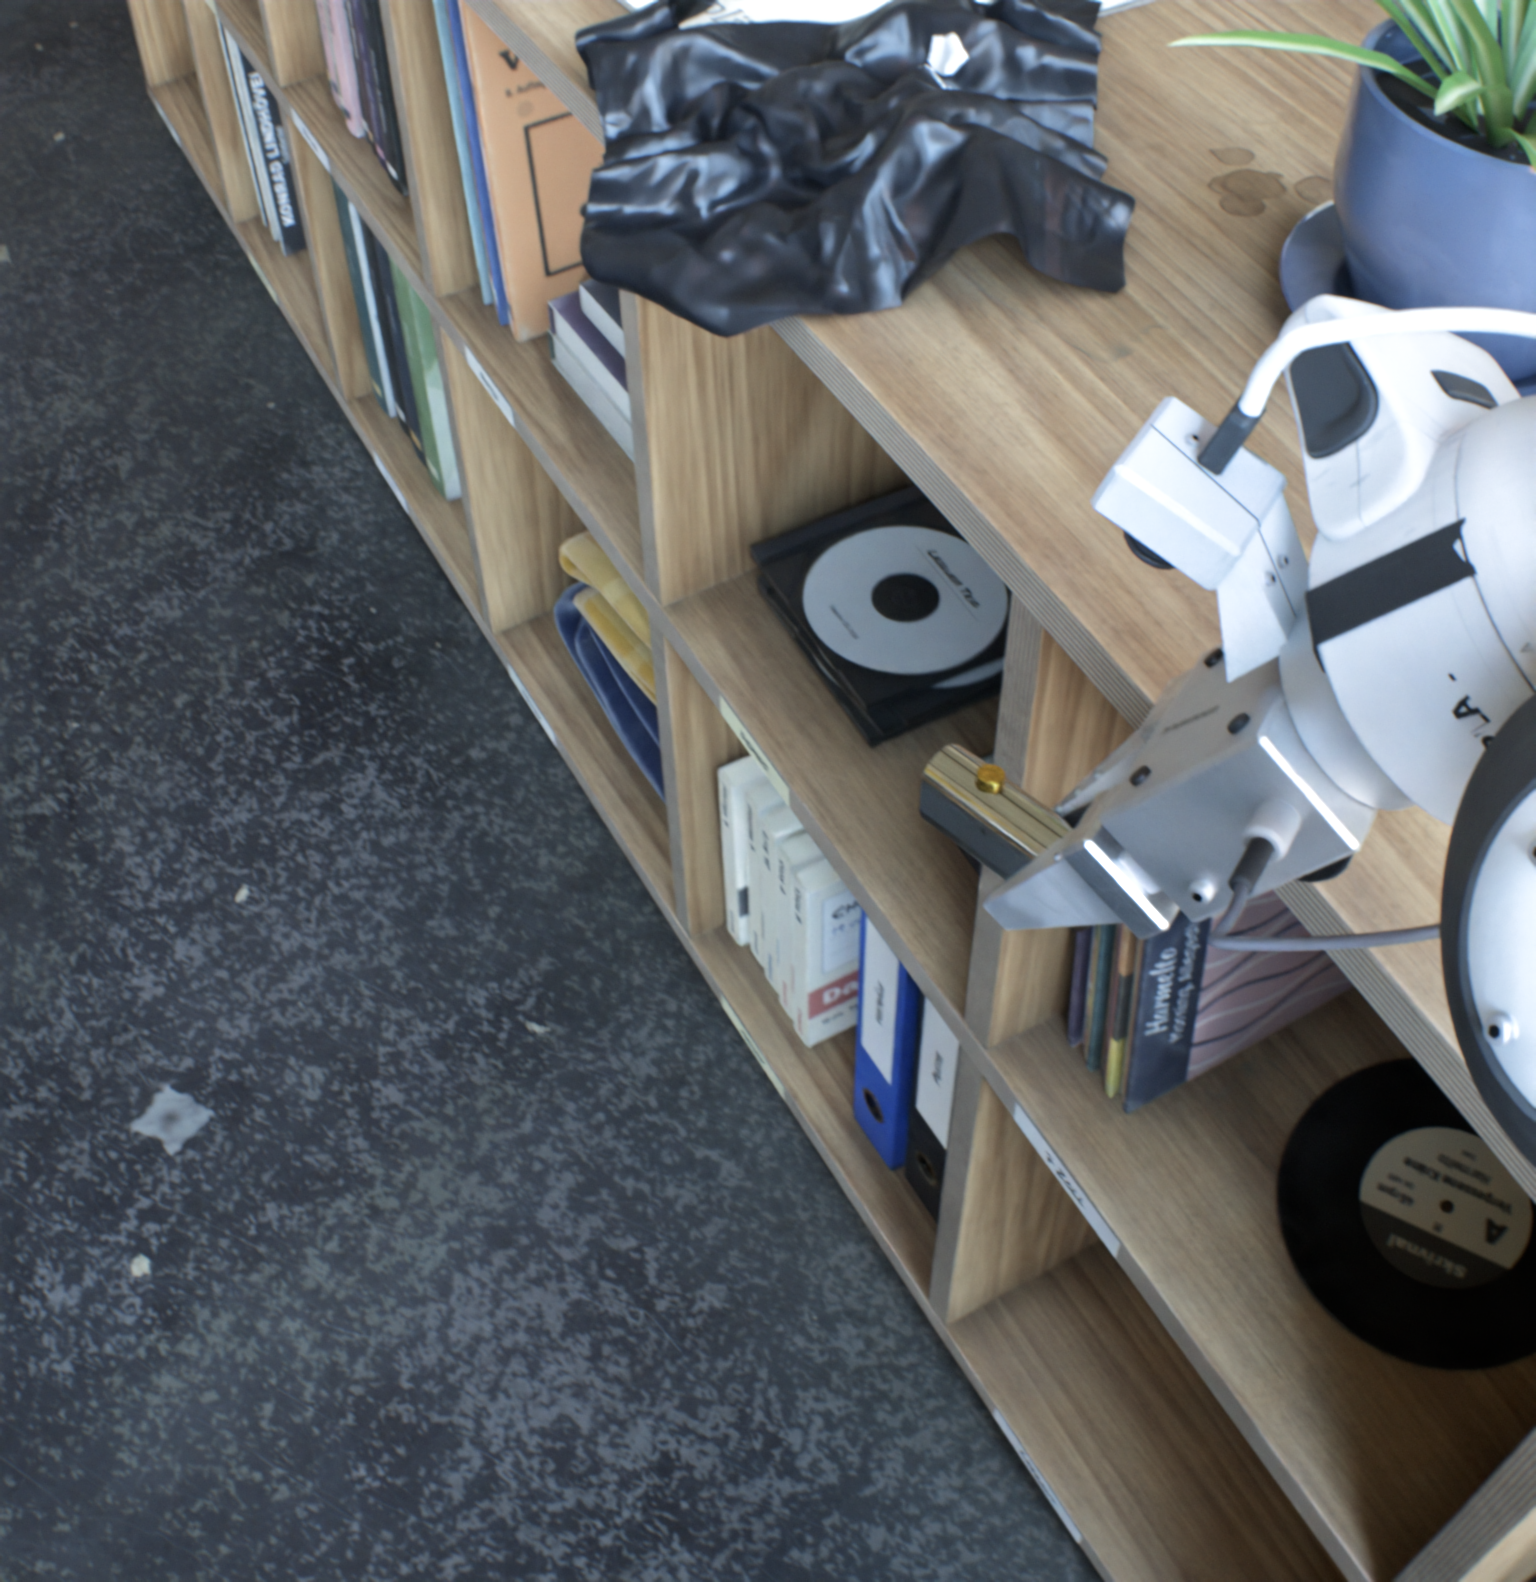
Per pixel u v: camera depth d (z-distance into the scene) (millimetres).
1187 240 836
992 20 875
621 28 885
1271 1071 983
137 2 2169
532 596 1660
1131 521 455
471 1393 1322
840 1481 1279
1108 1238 940
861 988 1239
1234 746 457
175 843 1626
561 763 1672
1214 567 450
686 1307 1362
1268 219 846
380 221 1455
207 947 1560
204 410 1976
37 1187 1423
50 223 2208
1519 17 727
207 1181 1427
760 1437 1300
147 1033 1509
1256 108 905
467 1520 1264
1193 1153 956
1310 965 971
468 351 1358
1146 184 863
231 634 1775
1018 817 568
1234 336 793
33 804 1655
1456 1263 909
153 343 2050
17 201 2243
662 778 1533
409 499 1777
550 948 1555
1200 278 818
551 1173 1430
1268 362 432
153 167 2272
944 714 1132
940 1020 1147
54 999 1529
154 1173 1431
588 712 1612
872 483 1210
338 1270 1382
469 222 1357
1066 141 844
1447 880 324
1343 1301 900
